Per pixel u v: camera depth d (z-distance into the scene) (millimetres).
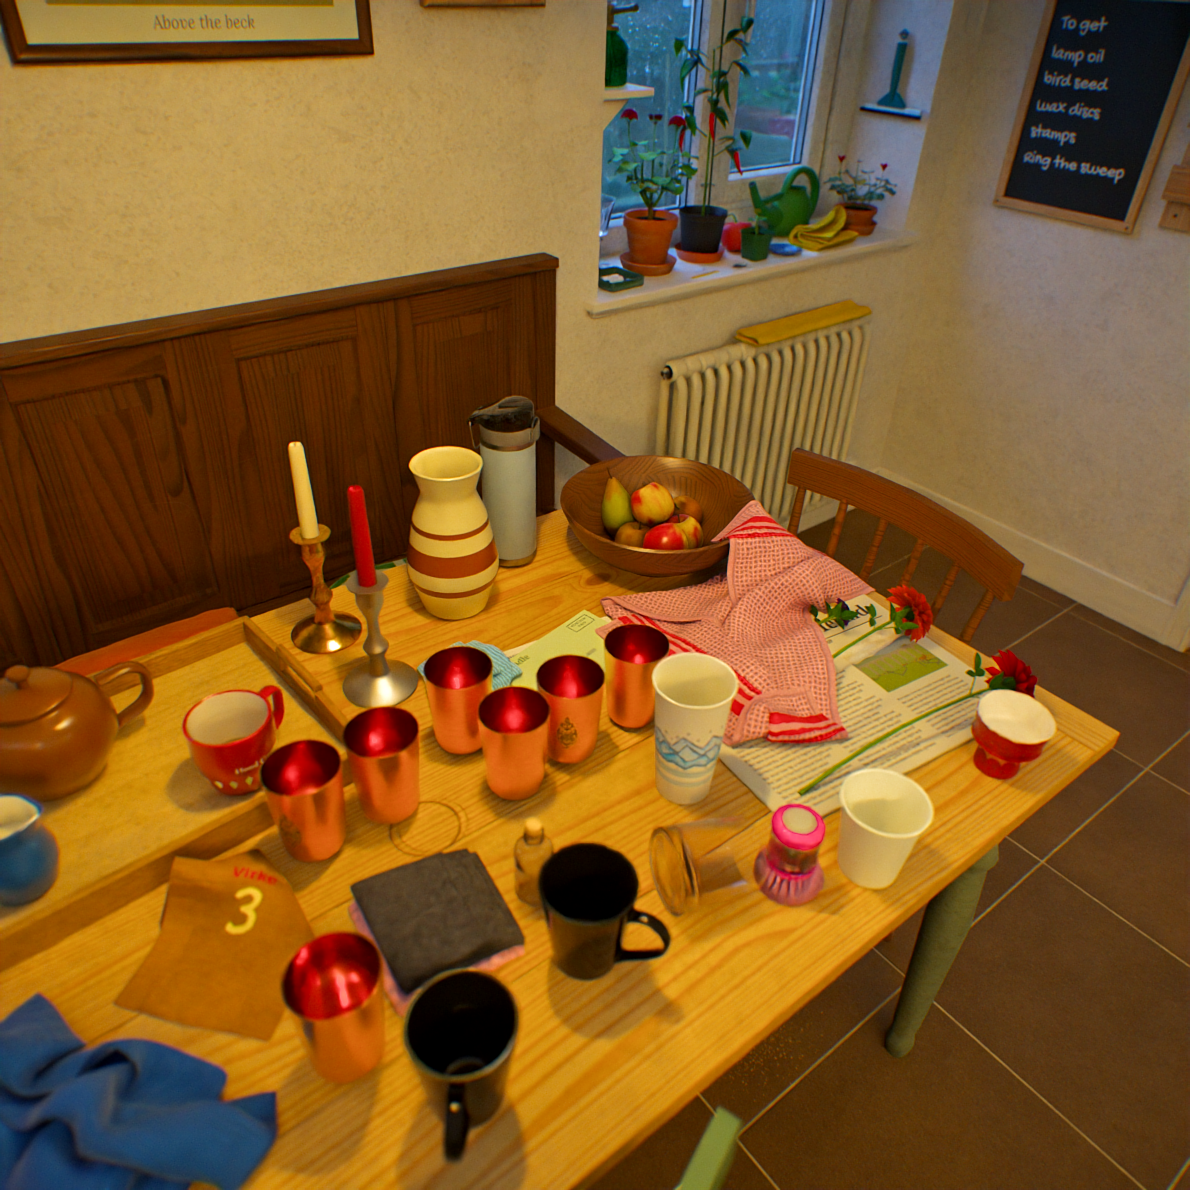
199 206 1464
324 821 909
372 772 929
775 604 1298
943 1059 1569
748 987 850
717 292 2264
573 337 2052
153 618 1696
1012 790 1064
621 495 1399
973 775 1081
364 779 939
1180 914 1825
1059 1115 1500
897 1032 1536
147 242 1442
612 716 1120
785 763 1080
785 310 2453
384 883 896
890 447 3071
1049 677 2418
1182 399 2322
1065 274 2445
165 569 1666
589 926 778
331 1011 799
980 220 2578
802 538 2959
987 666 1250
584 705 1008
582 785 1049
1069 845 1958
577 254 1954
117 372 1461
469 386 1887
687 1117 1478
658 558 1285
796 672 1178
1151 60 2133
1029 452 2689
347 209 1609
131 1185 676
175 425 1560
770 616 1299
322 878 935
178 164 1419
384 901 879
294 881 931
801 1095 1512
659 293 2101
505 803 1023
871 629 1303
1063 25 2252
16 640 1561
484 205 1767
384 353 1732
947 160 2579
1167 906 1840
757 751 1095
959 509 2921
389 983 831
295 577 1843
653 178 2055
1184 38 2072
